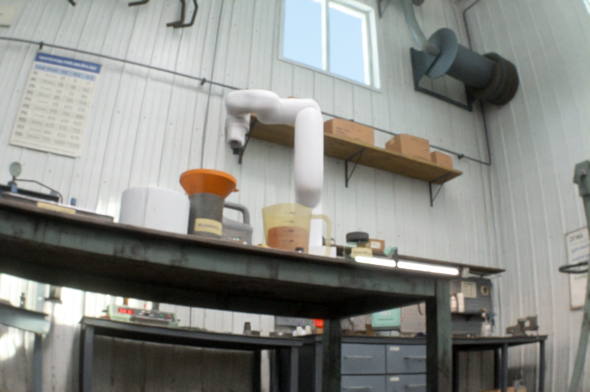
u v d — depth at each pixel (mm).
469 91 6011
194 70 4325
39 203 909
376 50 5495
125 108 3904
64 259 1199
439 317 1226
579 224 4489
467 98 6004
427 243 4977
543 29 5265
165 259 957
